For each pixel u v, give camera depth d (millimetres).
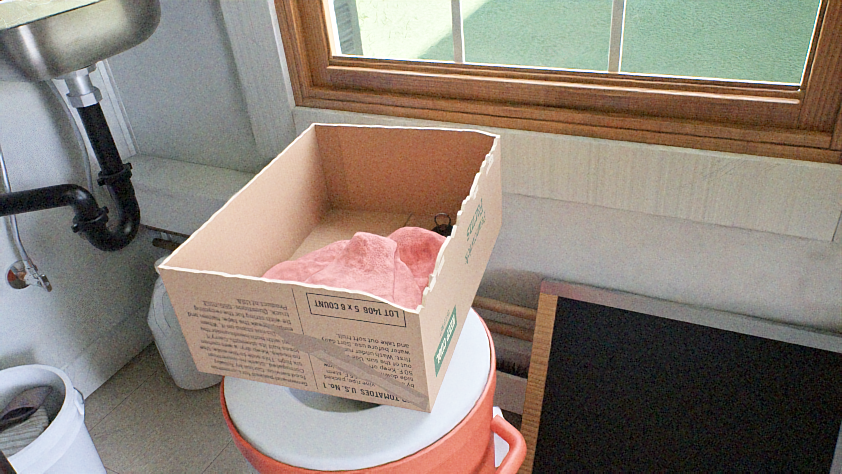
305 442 617
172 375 1379
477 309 1195
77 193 1061
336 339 613
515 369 1231
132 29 998
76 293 1348
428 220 934
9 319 1227
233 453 1237
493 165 817
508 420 1243
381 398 642
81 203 1065
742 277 917
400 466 603
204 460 1229
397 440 609
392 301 684
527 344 1174
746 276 913
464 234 698
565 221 1003
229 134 1249
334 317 596
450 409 636
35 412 1107
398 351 595
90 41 936
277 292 601
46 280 1194
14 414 1091
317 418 639
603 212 964
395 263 747
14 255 1213
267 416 649
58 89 1233
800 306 900
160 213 1313
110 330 1438
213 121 1250
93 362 1403
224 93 1196
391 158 908
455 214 928
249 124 1209
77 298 1352
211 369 704
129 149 1400
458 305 702
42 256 1265
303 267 777
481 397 660
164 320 1267
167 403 1367
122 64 1283
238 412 659
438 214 878
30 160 1208
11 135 1168
